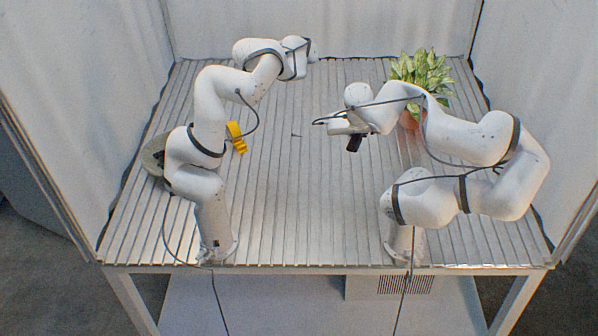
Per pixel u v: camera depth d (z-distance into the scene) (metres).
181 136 1.239
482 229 1.515
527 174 1.002
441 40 2.208
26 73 1.137
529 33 1.594
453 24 2.147
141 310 1.696
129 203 1.620
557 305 2.273
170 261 1.440
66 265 2.517
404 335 1.938
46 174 1.173
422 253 1.439
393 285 1.966
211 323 1.998
